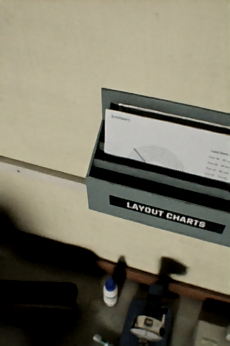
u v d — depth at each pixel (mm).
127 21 344
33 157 575
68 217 685
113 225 649
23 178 635
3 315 676
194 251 623
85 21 359
